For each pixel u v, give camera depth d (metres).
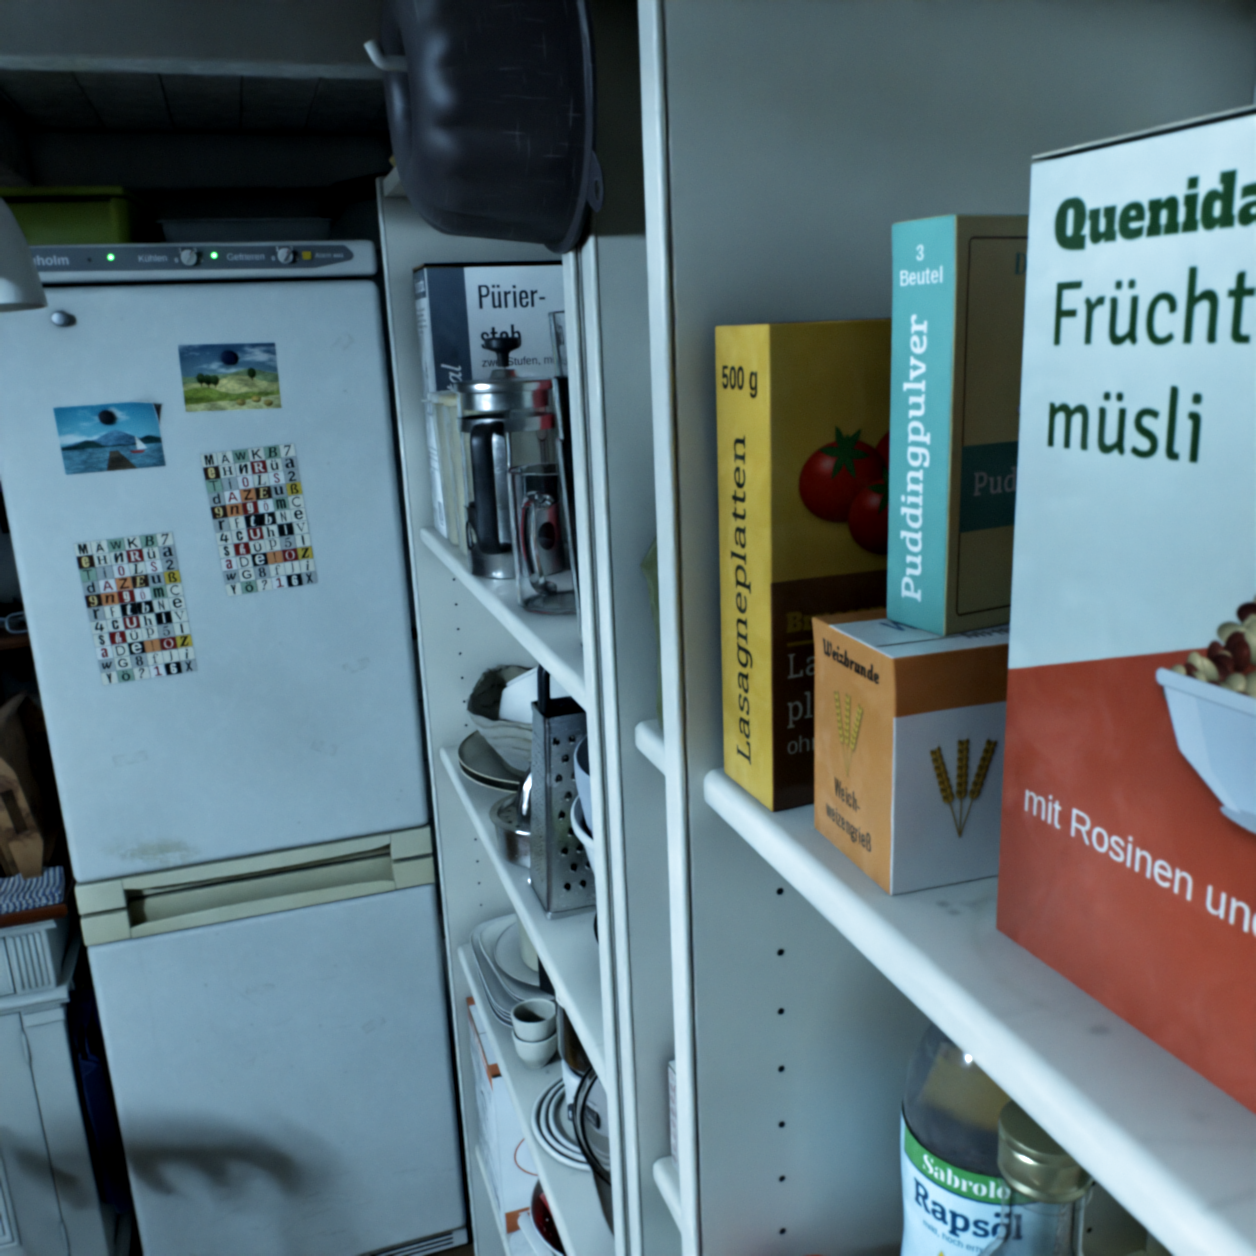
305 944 2.065
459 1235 2.352
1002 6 0.465
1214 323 0.257
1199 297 0.260
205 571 1.859
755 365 0.420
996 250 0.360
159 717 1.890
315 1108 2.147
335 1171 2.192
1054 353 0.306
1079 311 0.295
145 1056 2.018
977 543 0.383
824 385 0.421
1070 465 0.306
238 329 1.790
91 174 2.149
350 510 1.910
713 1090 0.548
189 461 1.813
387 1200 2.243
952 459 0.369
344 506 1.906
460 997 1.554
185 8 1.228
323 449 1.874
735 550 0.455
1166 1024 0.299
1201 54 0.500
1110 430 0.291
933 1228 0.524
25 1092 2.069
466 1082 1.588
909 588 0.395
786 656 0.442
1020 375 0.375
